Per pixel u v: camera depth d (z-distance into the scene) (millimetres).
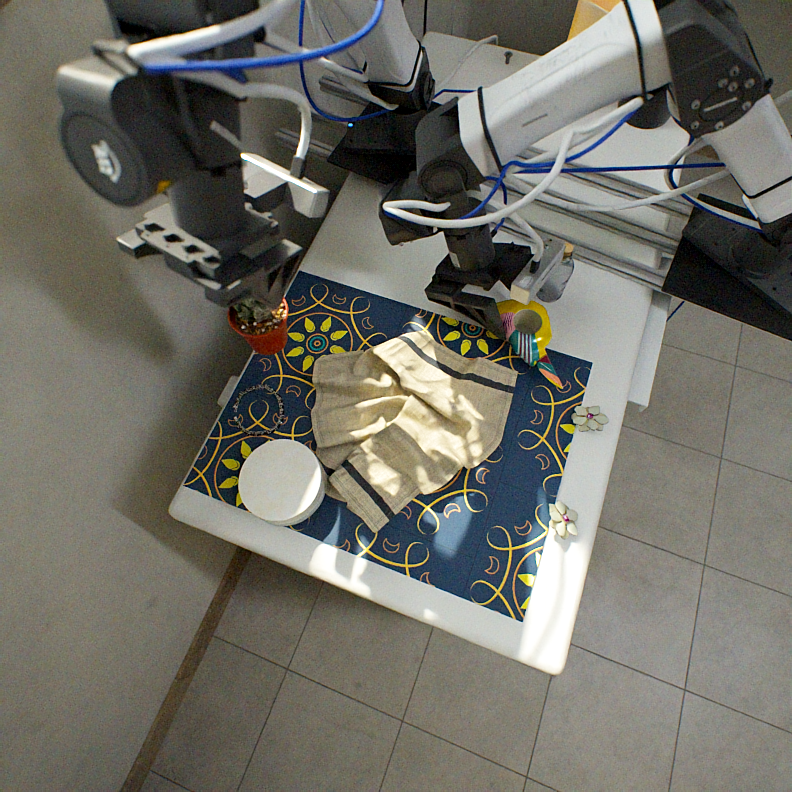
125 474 795
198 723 1285
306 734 1270
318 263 768
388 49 585
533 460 644
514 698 1288
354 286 751
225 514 631
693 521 1438
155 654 1099
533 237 540
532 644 568
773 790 1204
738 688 1283
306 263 769
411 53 640
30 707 762
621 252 761
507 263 614
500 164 498
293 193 455
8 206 488
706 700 1275
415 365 686
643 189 781
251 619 1373
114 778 1107
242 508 631
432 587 593
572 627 577
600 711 1272
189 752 1263
